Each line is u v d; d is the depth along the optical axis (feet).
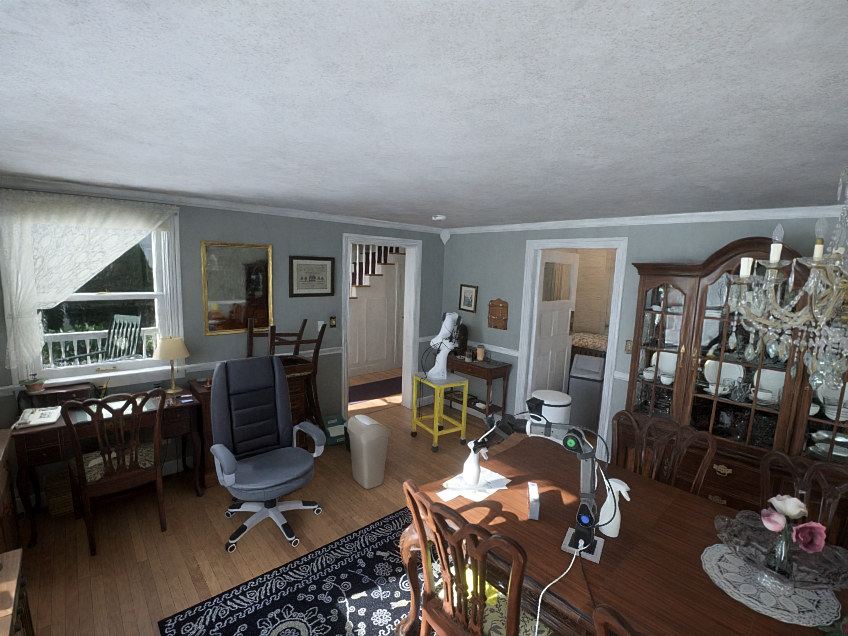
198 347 10.843
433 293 16.630
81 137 5.237
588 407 14.636
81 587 6.729
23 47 2.933
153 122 4.654
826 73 2.914
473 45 2.878
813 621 3.651
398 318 22.818
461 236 15.983
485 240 15.086
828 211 8.019
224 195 9.786
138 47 2.973
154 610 6.391
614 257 18.653
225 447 7.935
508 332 14.572
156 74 3.426
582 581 4.204
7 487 6.650
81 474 7.448
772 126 4.041
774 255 3.942
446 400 17.187
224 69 3.334
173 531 8.387
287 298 12.401
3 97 3.876
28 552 7.441
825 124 3.875
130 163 6.673
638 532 5.047
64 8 2.469
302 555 7.894
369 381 20.330
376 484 10.565
